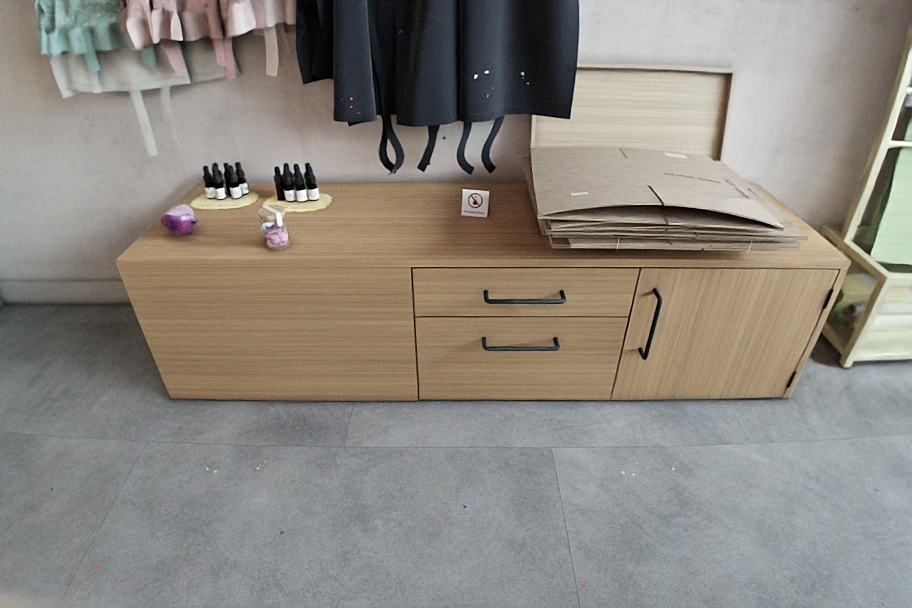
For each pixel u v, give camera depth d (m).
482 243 1.105
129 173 1.407
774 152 1.361
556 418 1.228
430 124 1.209
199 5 1.089
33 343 1.464
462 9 1.079
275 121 1.332
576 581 0.898
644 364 1.202
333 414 1.242
